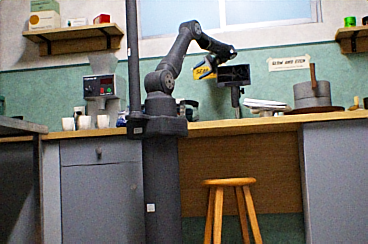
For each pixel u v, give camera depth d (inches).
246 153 121.70
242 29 128.67
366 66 120.24
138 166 106.13
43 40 132.13
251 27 128.32
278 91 123.02
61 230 107.48
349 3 122.30
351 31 115.46
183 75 127.21
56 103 131.97
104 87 116.34
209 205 111.33
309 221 101.29
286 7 127.85
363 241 97.59
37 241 103.03
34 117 132.58
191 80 126.76
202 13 132.69
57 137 108.13
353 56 120.94
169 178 92.03
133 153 106.57
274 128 111.42
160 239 90.54
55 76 132.72
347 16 122.09
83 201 107.33
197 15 132.85
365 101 102.61
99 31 127.00
